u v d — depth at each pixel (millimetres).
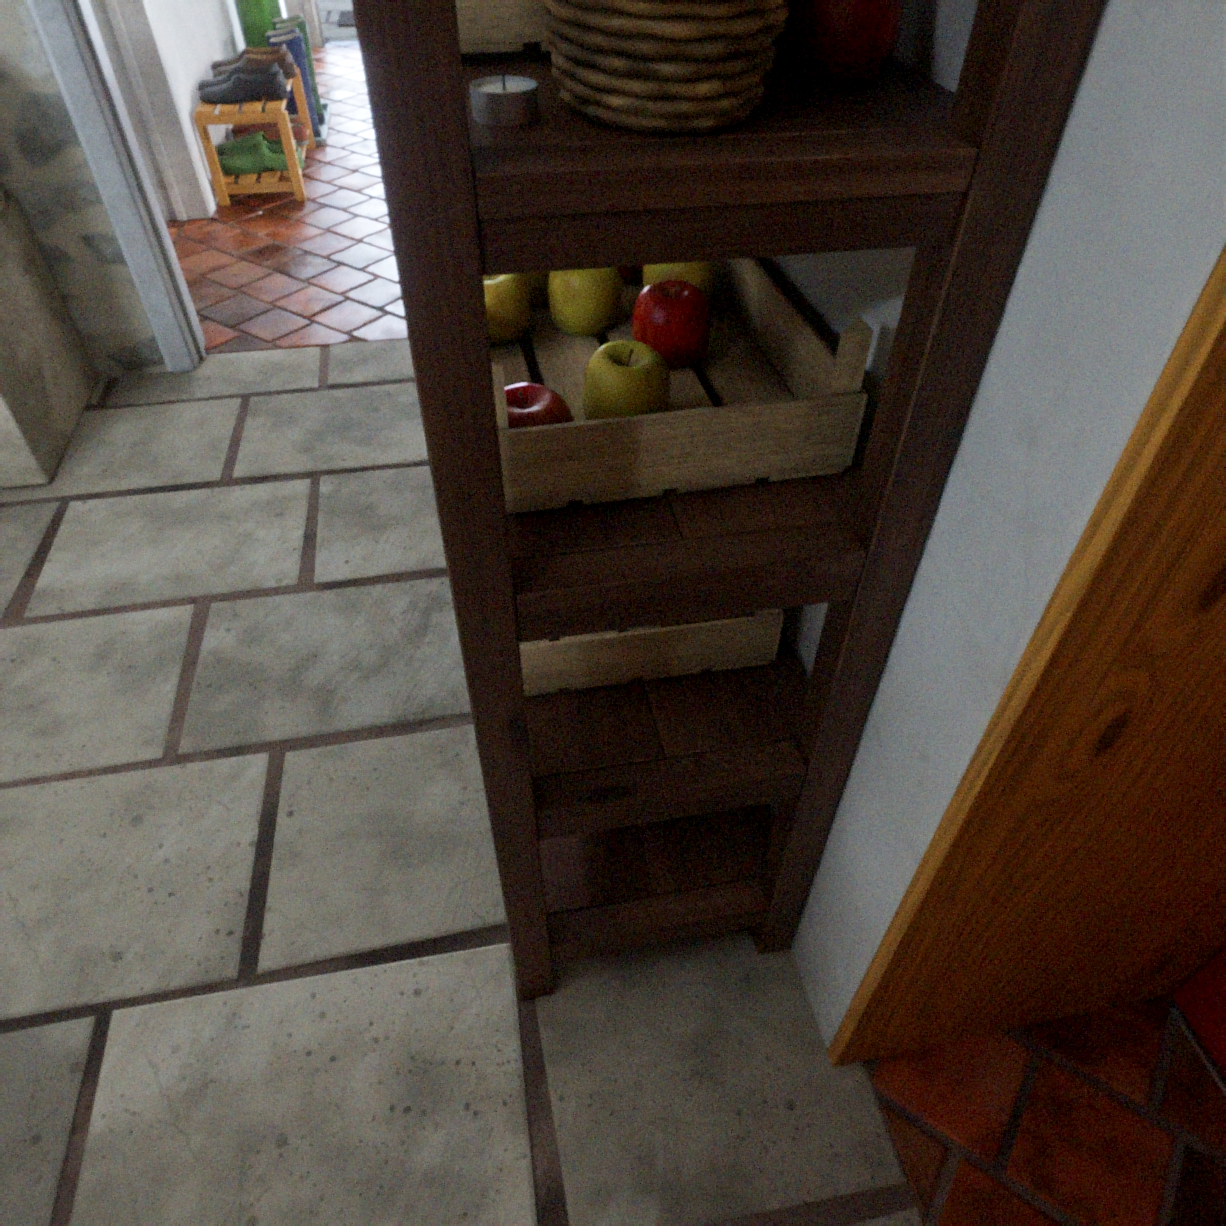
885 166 457
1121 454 452
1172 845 774
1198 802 722
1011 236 497
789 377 800
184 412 2083
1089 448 477
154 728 1398
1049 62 435
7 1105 998
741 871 1080
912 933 796
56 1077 1020
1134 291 432
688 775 845
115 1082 1018
